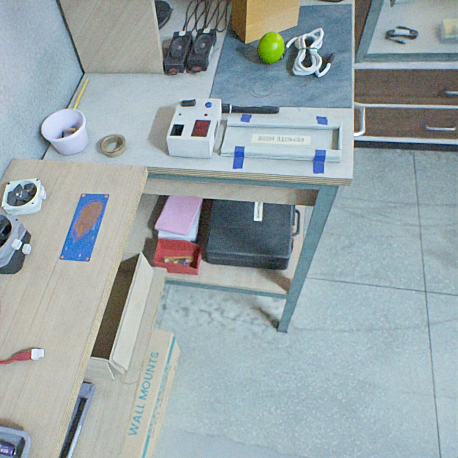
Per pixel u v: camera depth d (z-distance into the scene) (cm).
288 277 111.8
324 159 67.1
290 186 71.5
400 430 116.8
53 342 51.7
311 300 140.3
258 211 114.9
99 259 57.1
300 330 135.6
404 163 163.6
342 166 66.7
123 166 65.5
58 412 47.1
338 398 123.4
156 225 121.4
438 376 122.5
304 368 129.2
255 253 108.3
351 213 155.5
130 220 60.8
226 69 83.2
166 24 95.1
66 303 54.3
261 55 79.6
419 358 125.8
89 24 79.5
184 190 83.8
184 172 72.4
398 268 141.6
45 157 78.2
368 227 151.4
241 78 81.1
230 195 82.1
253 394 127.5
